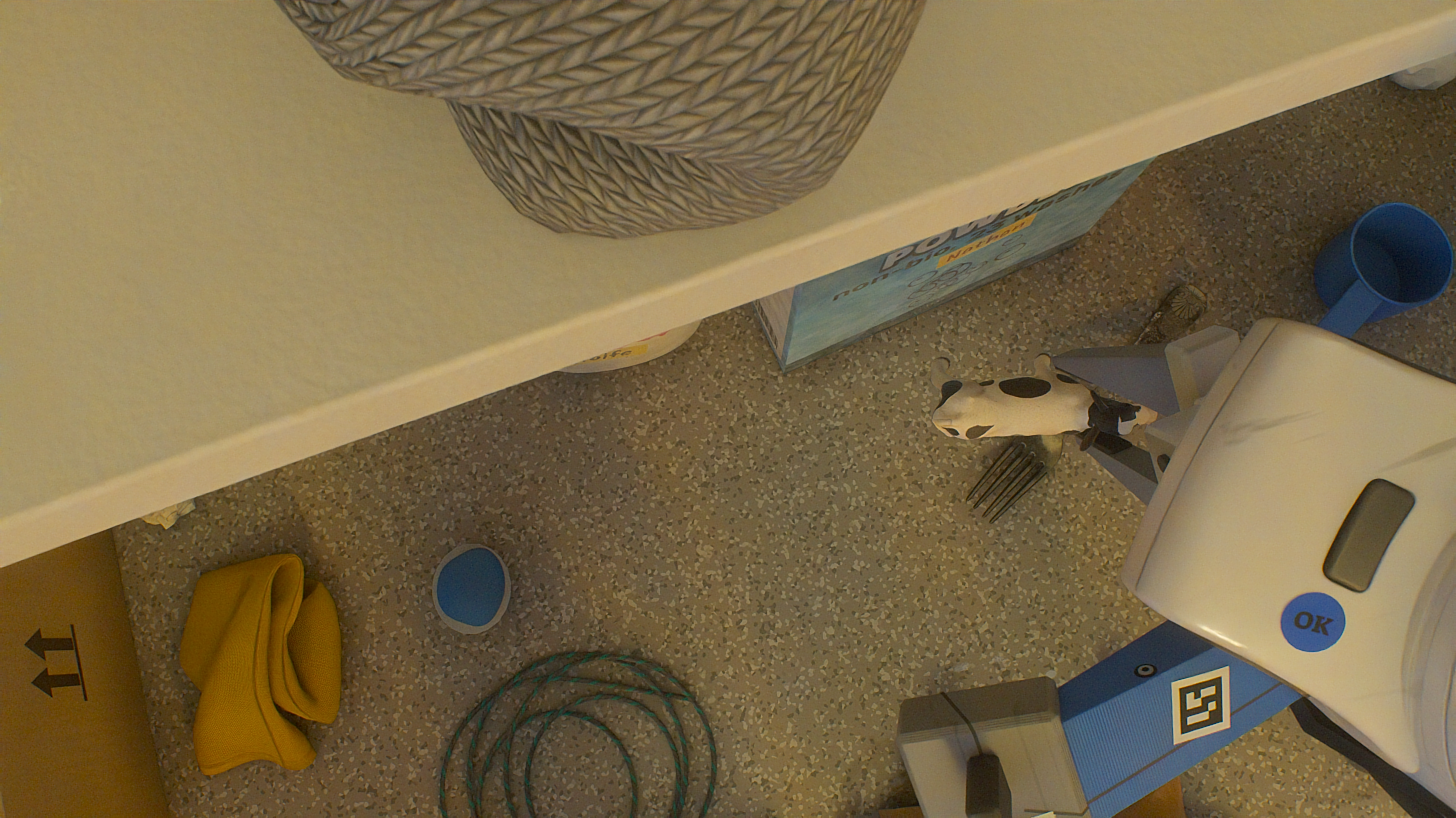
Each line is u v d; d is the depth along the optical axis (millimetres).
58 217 138
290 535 579
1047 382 420
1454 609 187
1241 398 200
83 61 143
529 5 101
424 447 587
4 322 136
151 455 132
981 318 598
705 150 108
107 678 533
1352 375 192
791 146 110
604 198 123
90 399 133
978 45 141
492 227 137
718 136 106
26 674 470
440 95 111
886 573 571
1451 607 187
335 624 551
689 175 118
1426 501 192
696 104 104
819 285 446
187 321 135
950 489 579
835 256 146
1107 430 404
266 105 141
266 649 529
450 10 104
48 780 463
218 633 543
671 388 592
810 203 137
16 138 141
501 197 138
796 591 570
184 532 580
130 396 133
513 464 585
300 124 140
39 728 468
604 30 100
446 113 140
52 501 131
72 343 135
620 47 101
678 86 103
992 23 142
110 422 133
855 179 138
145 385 134
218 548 578
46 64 143
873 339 596
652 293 136
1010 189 146
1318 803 545
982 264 545
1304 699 251
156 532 580
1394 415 192
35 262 137
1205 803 546
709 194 119
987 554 572
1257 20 142
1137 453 398
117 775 516
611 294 135
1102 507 576
